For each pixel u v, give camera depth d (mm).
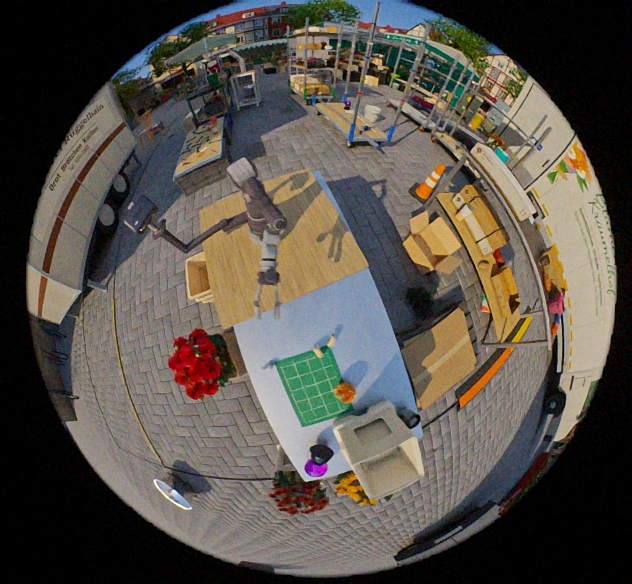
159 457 619
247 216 571
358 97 951
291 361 603
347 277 700
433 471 787
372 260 1293
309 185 805
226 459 797
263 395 562
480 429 896
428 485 718
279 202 767
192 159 1135
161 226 381
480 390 1019
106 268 1122
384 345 637
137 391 839
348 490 414
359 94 918
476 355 994
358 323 655
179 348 543
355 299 679
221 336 750
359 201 1442
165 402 875
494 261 1148
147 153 1774
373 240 1340
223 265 674
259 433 914
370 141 1431
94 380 667
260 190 325
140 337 999
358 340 638
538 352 1124
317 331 640
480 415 951
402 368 614
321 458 419
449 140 1725
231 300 639
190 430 837
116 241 1224
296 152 1604
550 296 484
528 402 901
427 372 935
